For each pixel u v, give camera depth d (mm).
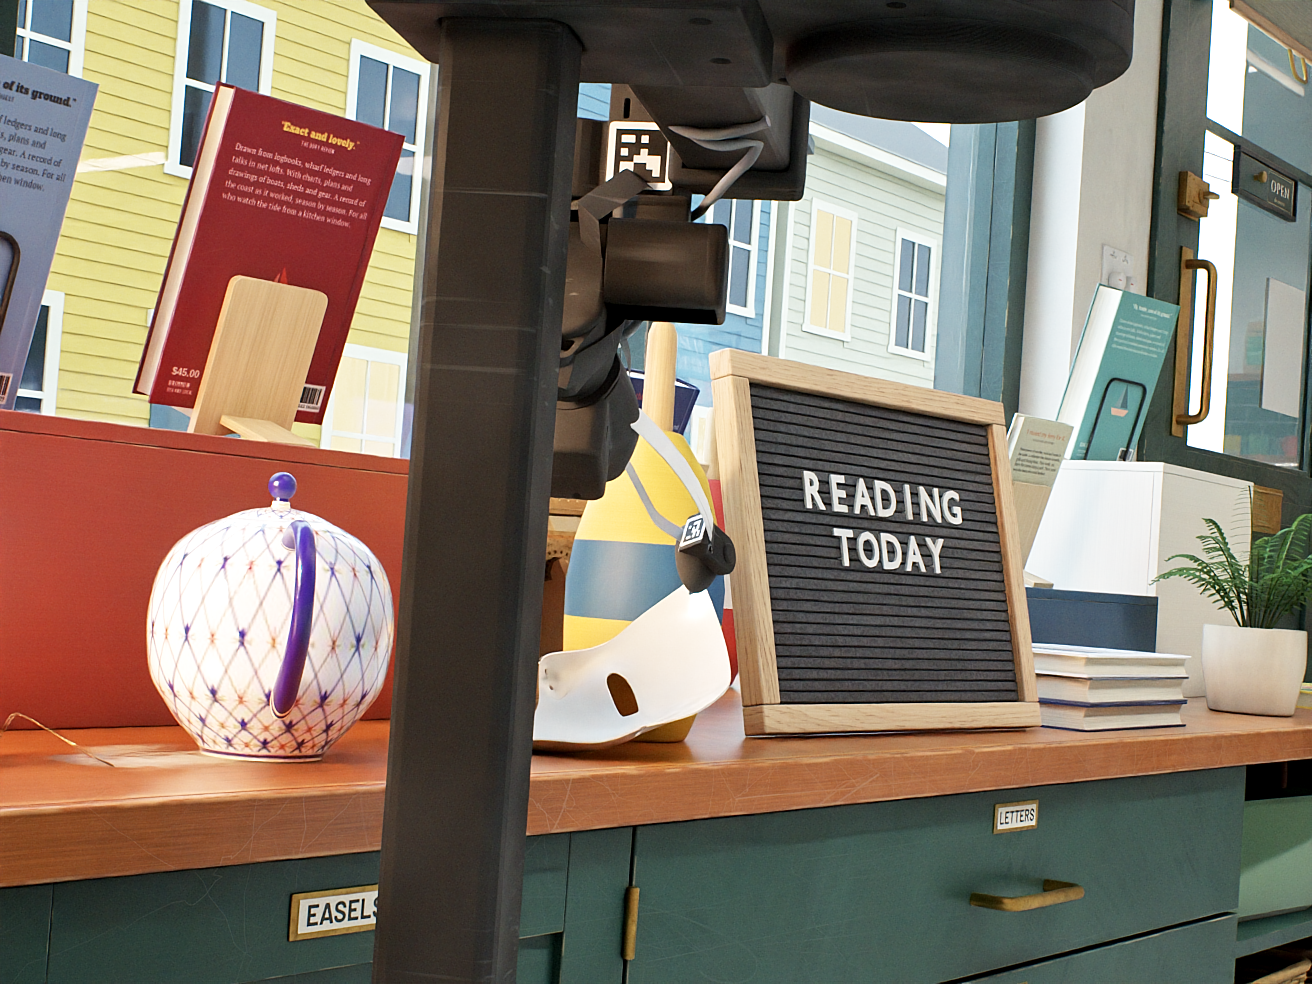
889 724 1603
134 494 1244
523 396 585
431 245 592
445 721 584
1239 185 3739
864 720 1579
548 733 1312
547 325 597
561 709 1335
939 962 1538
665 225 859
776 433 1575
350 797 1012
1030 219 3251
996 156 3228
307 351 1516
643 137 881
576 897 1186
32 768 1003
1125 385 2723
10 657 1176
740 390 1536
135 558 1247
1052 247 3223
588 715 1327
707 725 1582
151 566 1257
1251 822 2218
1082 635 2263
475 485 585
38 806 870
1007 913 1625
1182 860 1907
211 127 1418
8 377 1343
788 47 652
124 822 902
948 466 1756
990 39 609
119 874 901
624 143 882
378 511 1418
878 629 1630
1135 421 2767
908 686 1647
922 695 1660
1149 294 3408
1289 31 3832
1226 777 1988
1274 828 2263
